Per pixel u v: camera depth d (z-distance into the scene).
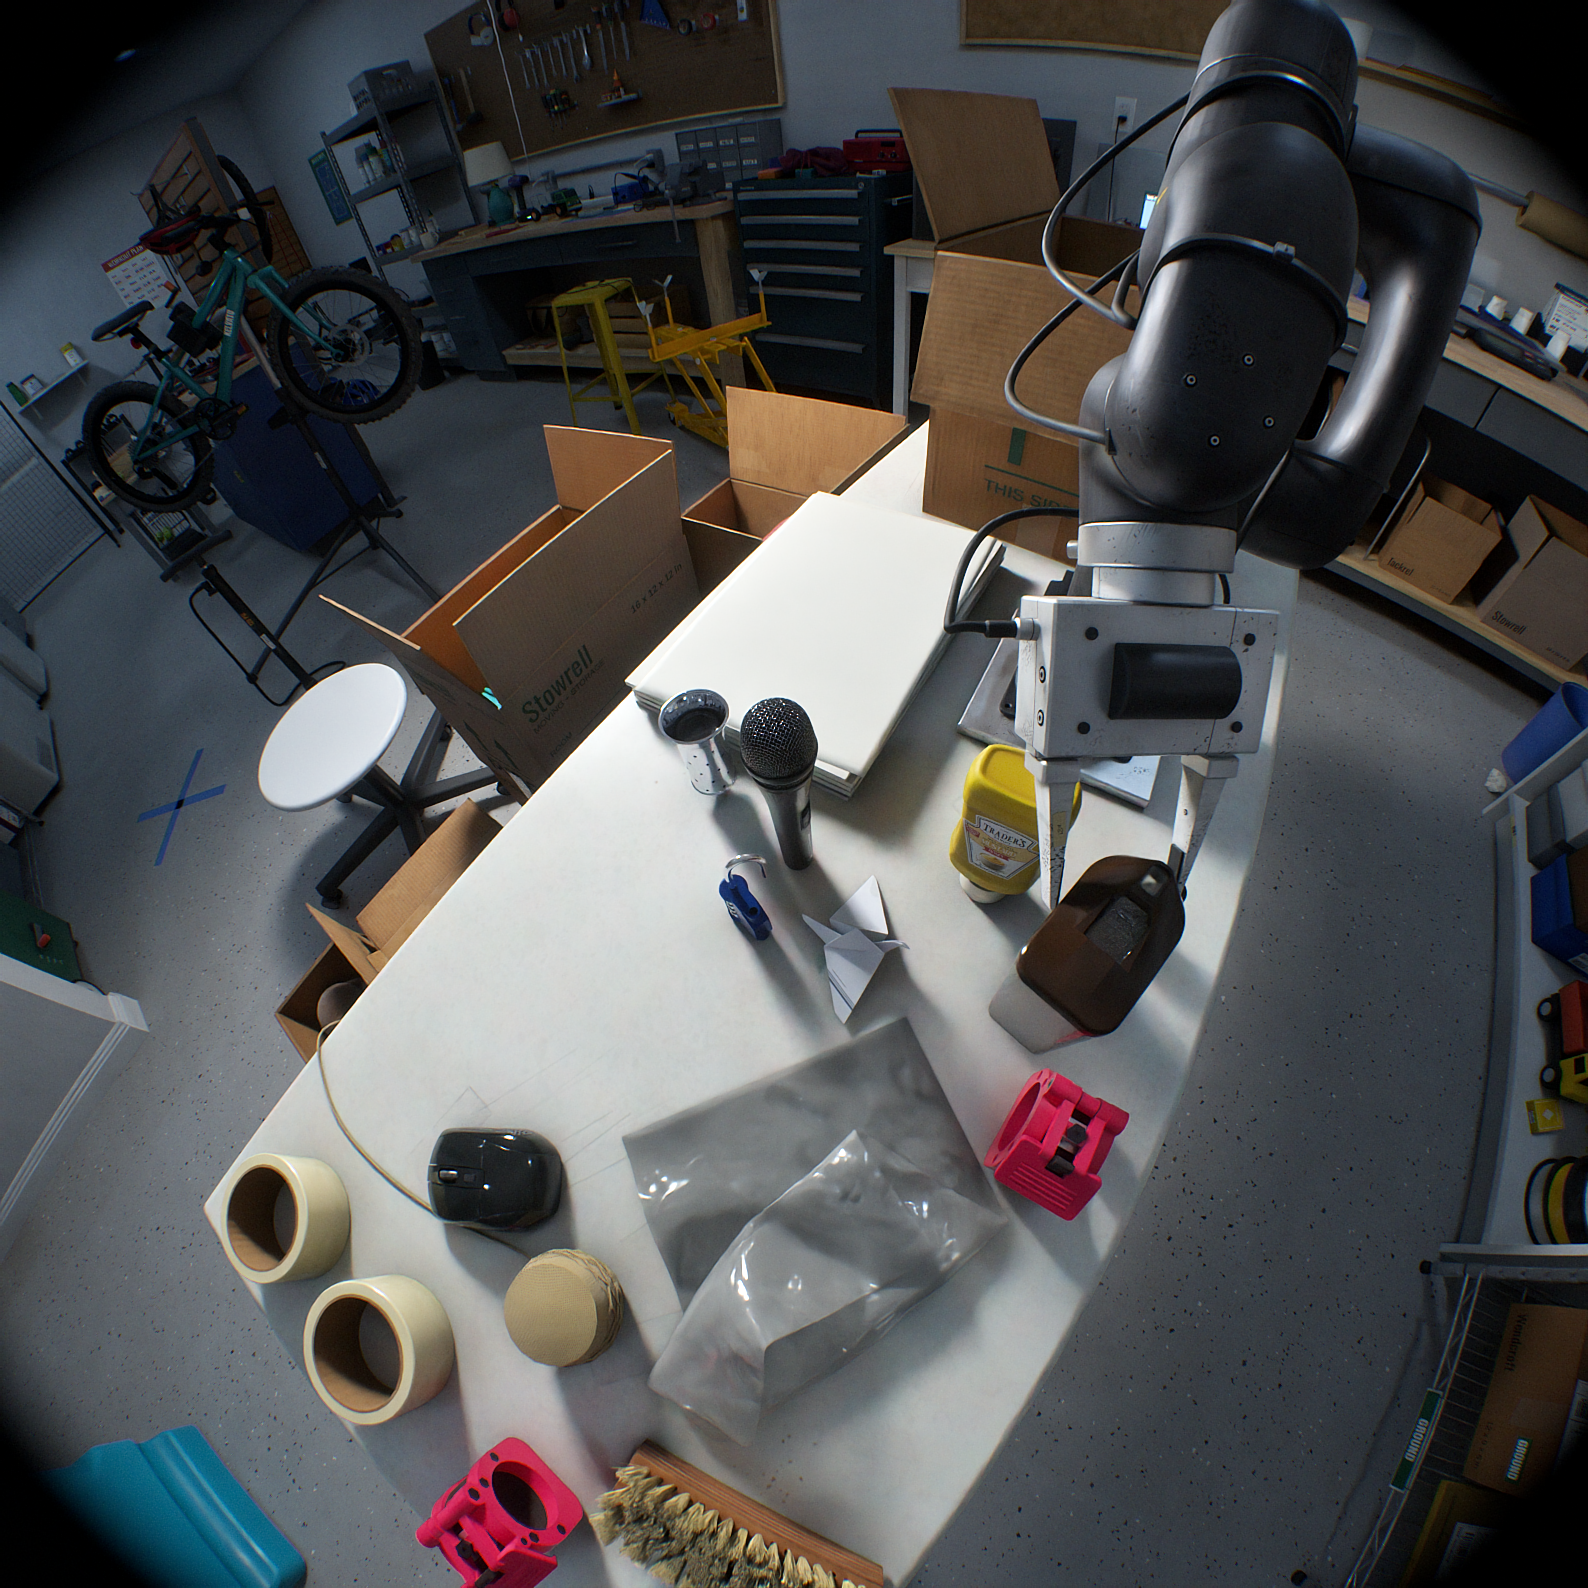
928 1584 0.600
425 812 1.490
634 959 0.465
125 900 1.443
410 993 0.462
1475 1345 0.612
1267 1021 1.030
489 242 2.287
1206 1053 1.019
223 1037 1.191
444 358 3.465
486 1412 0.295
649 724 0.588
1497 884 1.081
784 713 0.347
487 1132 0.374
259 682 1.907
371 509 2.407
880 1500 0.259
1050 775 0.293
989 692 0.555
